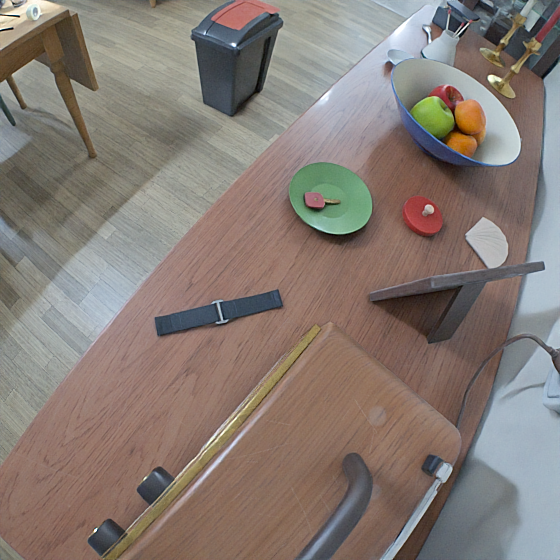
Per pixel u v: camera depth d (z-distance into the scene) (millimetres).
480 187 544
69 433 309
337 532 129
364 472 153
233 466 169
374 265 445
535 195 573
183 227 1390
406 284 337
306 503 166
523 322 444
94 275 1249
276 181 472
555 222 491
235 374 364
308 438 181
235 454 172
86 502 284
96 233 1317
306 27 2167
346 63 2044
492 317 445
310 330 222
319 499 168
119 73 1707
